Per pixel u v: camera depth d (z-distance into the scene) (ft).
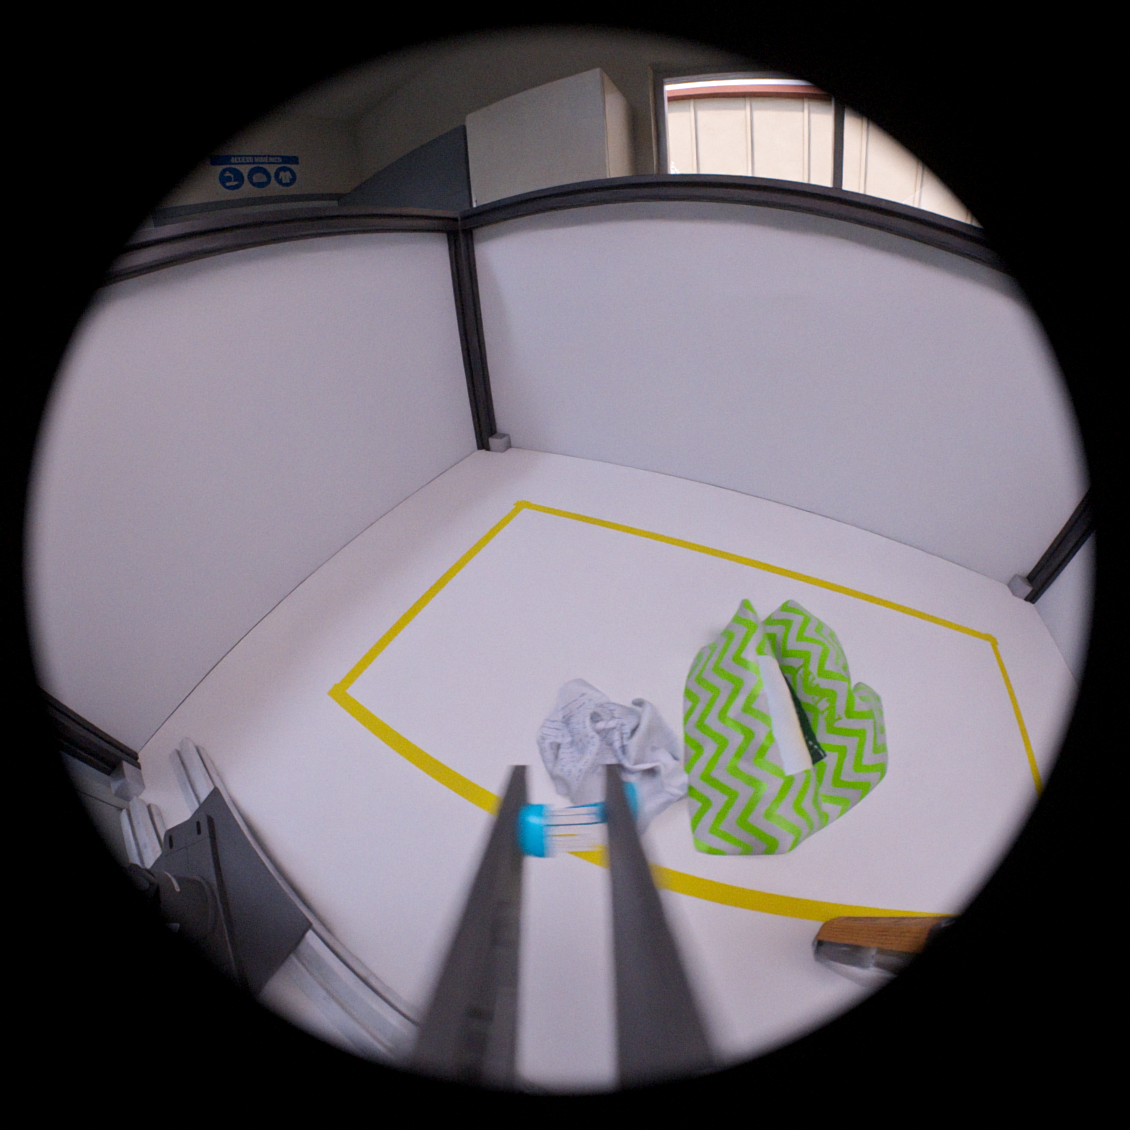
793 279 1.194
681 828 0.794
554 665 1.273
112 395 0.560
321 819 0.794
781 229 1.049
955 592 1.272
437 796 0.904
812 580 1.486
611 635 1.360
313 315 1.248
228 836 0.568
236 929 0.367
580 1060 0.299
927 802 0.611
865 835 0.622
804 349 1.399
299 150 2.535
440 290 1.879
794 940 0.457
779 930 0.493
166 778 0.739
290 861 0.658
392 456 2.070
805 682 0.965
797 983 0.359
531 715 1.123
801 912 0.514
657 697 1.142
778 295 1.292
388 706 1.147
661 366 1.878
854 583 1.439
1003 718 0.685
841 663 0.954
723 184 0.970
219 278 0.753
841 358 1.311
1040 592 0.977
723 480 2.135
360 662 1.294
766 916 0.536
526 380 2.353
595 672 1.239
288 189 2.879
